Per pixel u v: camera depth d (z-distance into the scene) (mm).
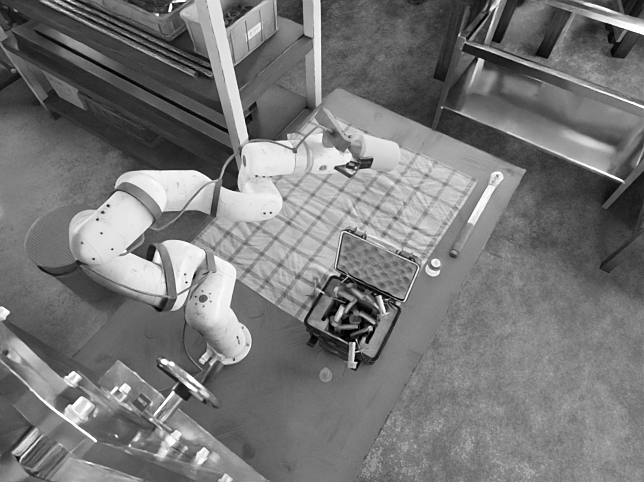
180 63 1505
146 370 1195
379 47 2948
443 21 3101
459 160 1588
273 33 1595
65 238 1756
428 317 1270
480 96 2378
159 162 2226
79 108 2443
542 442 1658
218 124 1771
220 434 1108
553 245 2117
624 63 2840
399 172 1559
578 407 1723
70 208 1830
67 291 2006
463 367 1809
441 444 1657
